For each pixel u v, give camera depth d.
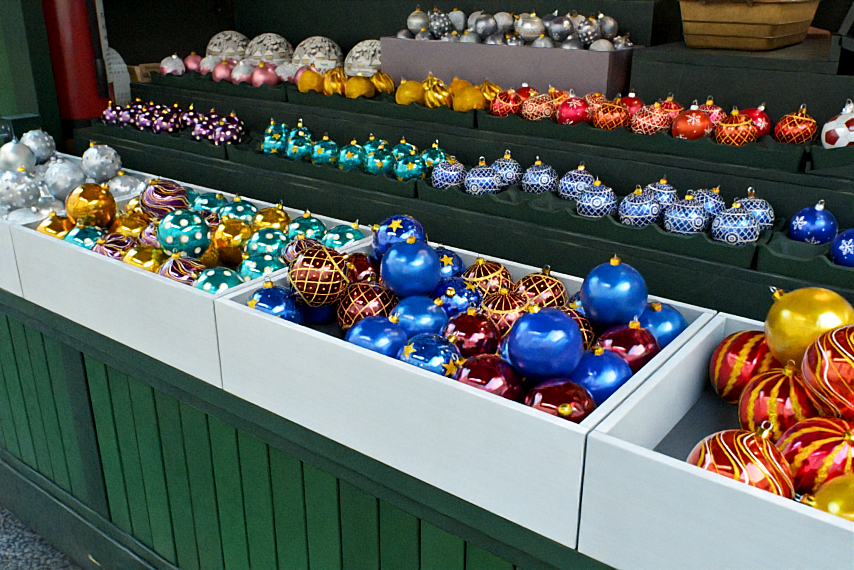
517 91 1.086
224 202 1.089
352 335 0.693
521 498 0.598
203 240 0.876
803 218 0.784
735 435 0.529
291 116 1.264
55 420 1.748
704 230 0.810
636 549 0.547
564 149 0.988
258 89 1.303
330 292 0.750
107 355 0.947
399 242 0.771
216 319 0.774
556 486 0.574
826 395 0.553
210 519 1.456
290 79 1.348
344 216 1.077
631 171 0.942
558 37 1.125
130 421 1.537
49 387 1.717
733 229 0.775
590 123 1.001
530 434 0.575
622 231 0.839
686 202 0.809
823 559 0.466
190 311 0.798
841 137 0.807
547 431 0.564
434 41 1.229
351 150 1.064
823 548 0.464
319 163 1.097
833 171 0.816
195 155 1.239
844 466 0.522
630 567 0.555
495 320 0.739
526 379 0.661
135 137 1.333
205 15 2.453
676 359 0.648
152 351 0.867
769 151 0.849
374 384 0.662
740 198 0.874
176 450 1.459
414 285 0.756
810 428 0.544
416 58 1.259
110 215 0.988
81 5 1.463
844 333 0.556
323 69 1.393
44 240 0.945
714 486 0.496
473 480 0.624
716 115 0.935
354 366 0.670
